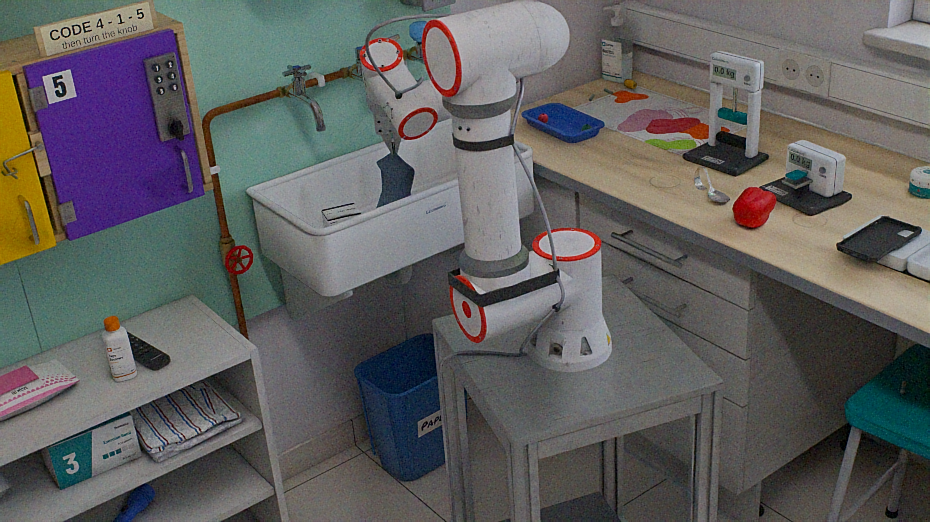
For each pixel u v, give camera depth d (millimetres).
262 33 2410
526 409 1890
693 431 1986
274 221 2428
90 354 2327
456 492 2316
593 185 2500
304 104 2535
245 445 2532
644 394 1904
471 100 1703
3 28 2082
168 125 2126
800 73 2635
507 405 1903
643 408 1886
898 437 2146
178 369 2256
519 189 2584
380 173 2691
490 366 2008
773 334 2380
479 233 1814
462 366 2021
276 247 2468
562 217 2674
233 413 2377
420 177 2770
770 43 2681
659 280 2481
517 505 1883
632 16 3017
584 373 1970
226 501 2442
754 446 2490
